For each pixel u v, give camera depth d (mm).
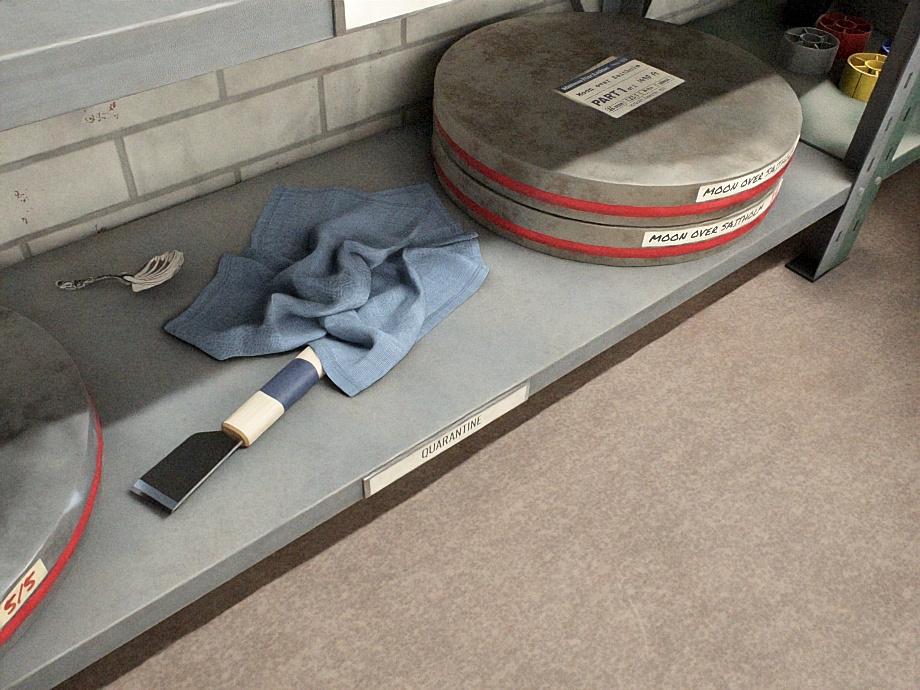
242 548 570
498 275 794
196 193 879
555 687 651
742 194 785
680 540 754
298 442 637
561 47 942
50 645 514
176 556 562
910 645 690
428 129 986
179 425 644
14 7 329
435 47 979
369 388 681
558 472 803
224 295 753
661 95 868
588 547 744
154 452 624
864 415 876
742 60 935
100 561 557
